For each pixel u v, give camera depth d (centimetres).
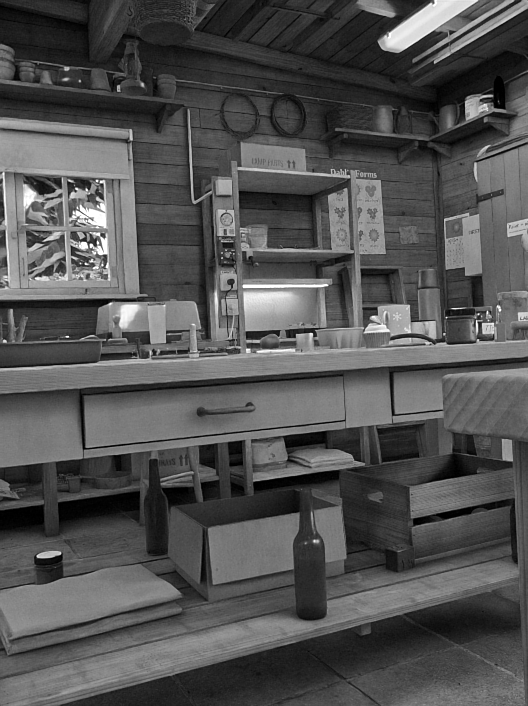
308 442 442.0
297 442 438.5
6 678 124.8
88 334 382.3
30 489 342.7
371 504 190.9
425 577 166.6
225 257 363.3
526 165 370.2
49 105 375.8
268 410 135.2
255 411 134.0
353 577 169.2
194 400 128.5
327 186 422.7
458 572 169.0
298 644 189.2
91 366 114.9
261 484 412.5
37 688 120.4
